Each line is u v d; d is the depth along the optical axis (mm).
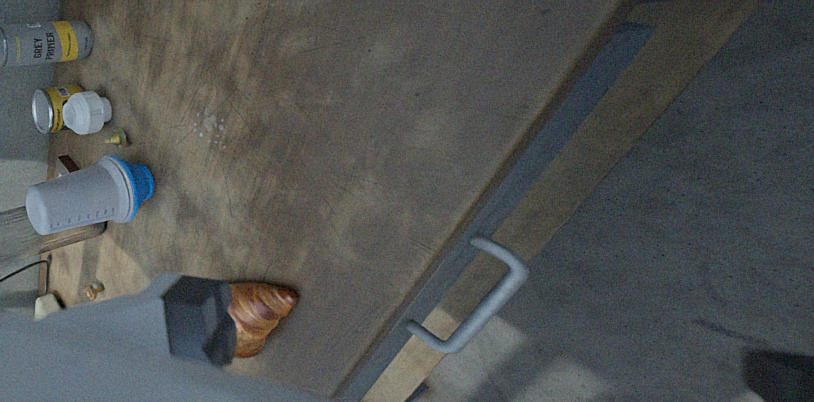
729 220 662
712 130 663
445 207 288
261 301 407
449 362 1034
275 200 410
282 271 416
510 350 927
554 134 315
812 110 591
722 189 663
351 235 349
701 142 673
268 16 385
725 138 654
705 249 686
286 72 378
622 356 783
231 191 459
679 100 685
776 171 621
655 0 318
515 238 754
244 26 410
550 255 847
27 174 919
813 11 579
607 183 766
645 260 742
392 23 299
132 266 671
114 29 610
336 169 351
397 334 429
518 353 915
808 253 610
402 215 312
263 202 423
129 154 627
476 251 400
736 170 650
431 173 292
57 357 53
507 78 250
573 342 838
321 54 347
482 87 261
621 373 788
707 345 699
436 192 291
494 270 787
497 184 276
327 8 337
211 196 487
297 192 387
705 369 704
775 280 636
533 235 732
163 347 85
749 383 52
